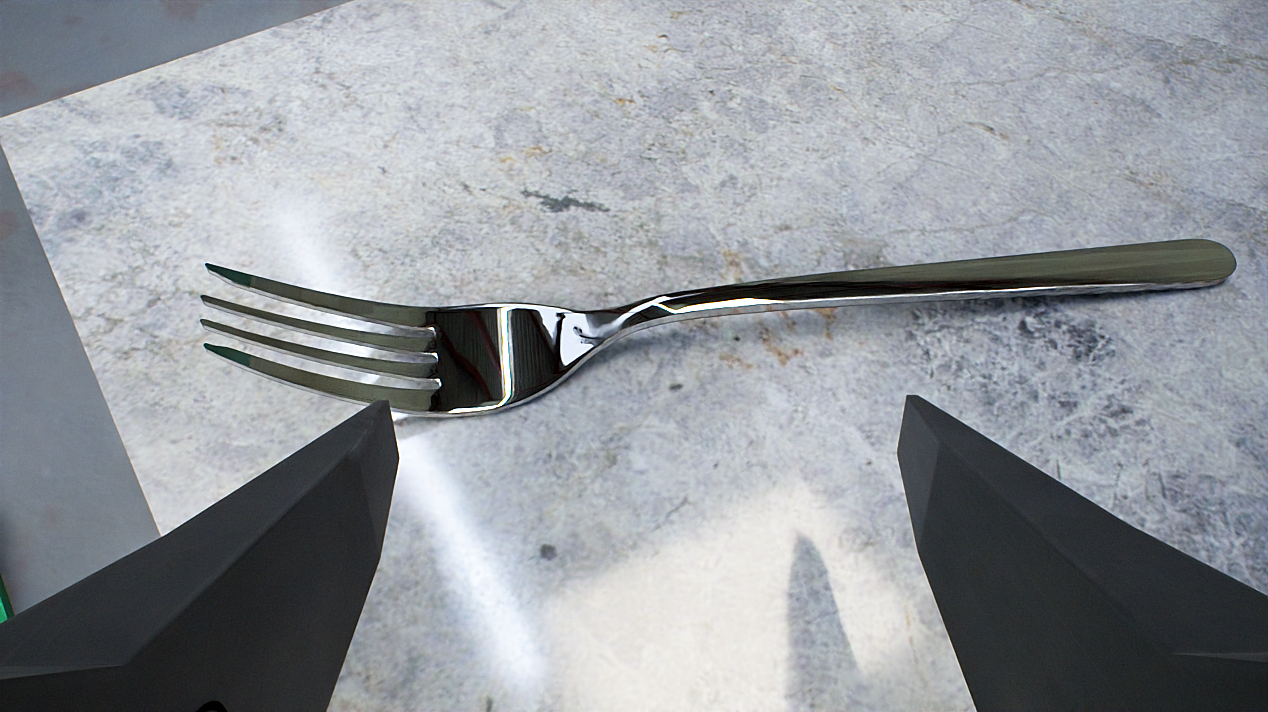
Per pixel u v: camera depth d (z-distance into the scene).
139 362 0.152
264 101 0.179
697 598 0.143
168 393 0.150
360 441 0.112
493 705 0.134
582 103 0.186
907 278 0.162
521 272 0.167
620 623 0.140
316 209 0.169
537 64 0.189
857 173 0.184
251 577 0.089
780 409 0.159
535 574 0.143
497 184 0.175
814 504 0.152
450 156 0.177
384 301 0.162
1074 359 0.169
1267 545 0.156
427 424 0.152
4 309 0.155
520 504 0.147
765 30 0.200
